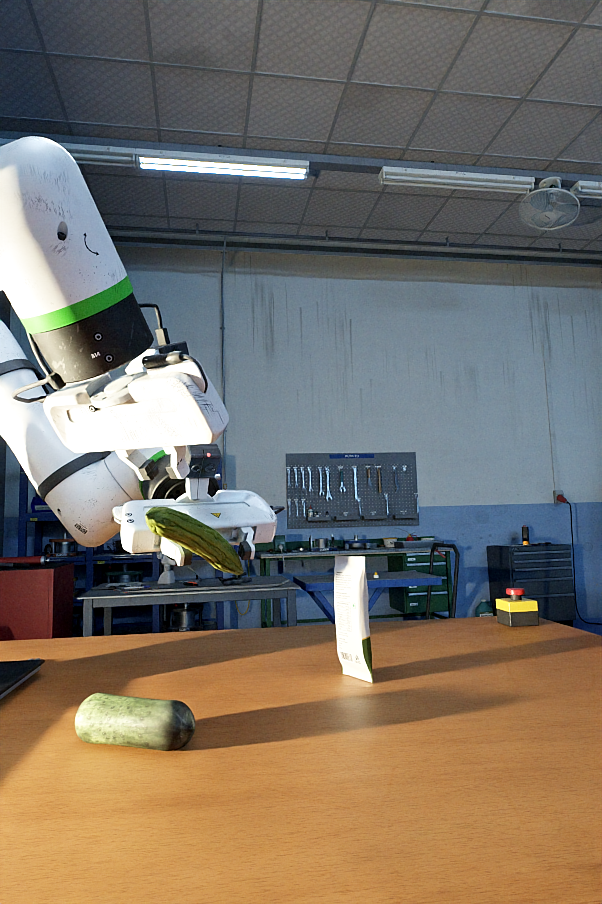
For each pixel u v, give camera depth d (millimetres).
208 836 470
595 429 7023
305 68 3635
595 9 3271
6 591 3218
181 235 6173
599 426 7037
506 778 558
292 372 6505
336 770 587
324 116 4069
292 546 6250
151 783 570
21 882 415
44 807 527
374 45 3476
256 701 825
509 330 7001
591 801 508
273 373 6468
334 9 3223
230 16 3246
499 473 6755
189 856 442
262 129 4182
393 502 6486
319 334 6610
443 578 5871
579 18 3327
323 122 4129
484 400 6837
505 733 674
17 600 3221
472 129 4251
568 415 6988
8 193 463
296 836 466
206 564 6101
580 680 882
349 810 505
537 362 7008
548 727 689
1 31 3298
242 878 412
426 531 6529
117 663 1084
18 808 527
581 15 3307
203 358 6363
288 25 3318
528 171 4691
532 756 607
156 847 456
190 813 508
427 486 6595
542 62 3646
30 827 492
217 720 749
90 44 3406
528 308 7078
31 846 462
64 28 3293
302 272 6668
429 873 412
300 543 6268
